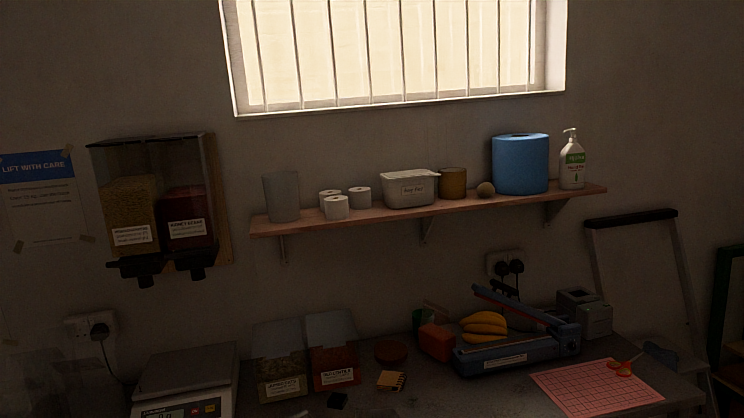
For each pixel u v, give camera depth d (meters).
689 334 2.113
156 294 1.555
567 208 1.822
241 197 1.542
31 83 1.340
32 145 1.377
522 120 1.696
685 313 2.079
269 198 1.563
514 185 1.547
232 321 1.634
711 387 1.817
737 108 1.886
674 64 1.778
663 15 1.721
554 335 1.522
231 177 1.521
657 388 1.347
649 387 1.348
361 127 1.575
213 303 1.604
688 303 1.868
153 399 1.335
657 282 2.004
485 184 1.530
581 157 1.560
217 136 1.482
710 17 1.765
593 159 1.797
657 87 1.785
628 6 1.683
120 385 1.553
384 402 1.373
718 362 2.095
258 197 1.554
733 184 1.971
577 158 1.558
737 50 1.824
